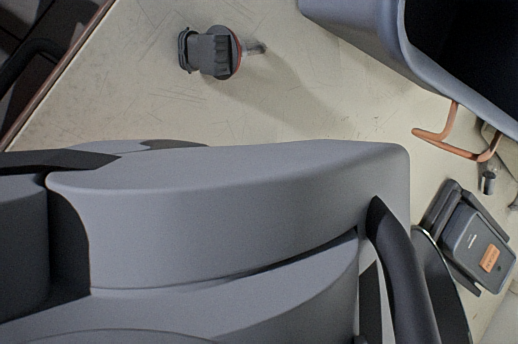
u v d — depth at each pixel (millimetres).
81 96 229
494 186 458
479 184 469
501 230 468
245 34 274
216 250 53
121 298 51
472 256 421
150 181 55
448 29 375
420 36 359
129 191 50
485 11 351
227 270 54
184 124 265
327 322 53
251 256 56
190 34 245
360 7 209
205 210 53
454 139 425
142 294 51
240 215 55
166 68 251
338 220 69
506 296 570
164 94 254
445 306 343
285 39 291
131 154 81
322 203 65
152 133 255
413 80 348
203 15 256
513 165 449
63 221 53
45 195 51
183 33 244
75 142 232
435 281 356
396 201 94
